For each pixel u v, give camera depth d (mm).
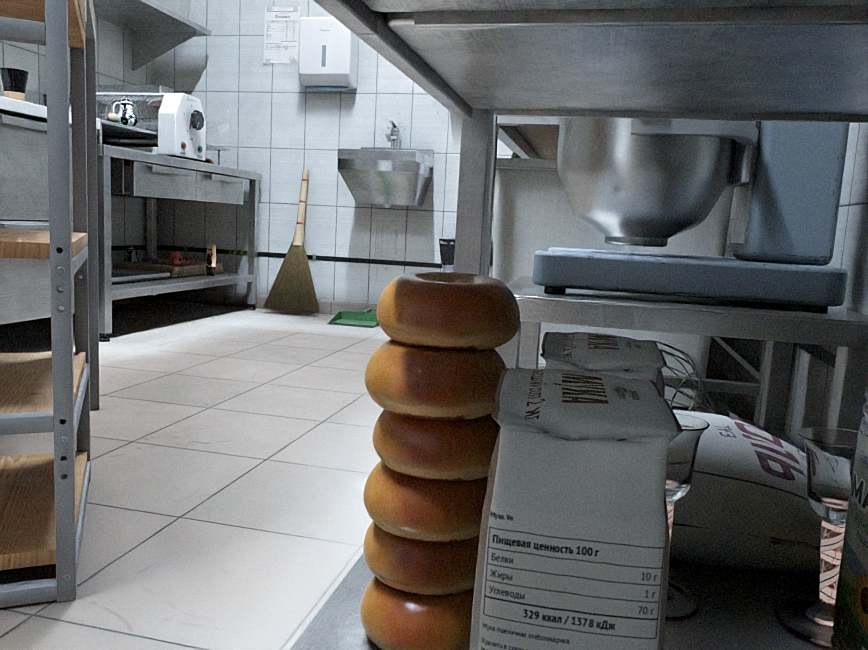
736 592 666
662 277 1128
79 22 1094
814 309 1100
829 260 1170
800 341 1047
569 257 1157
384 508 517
